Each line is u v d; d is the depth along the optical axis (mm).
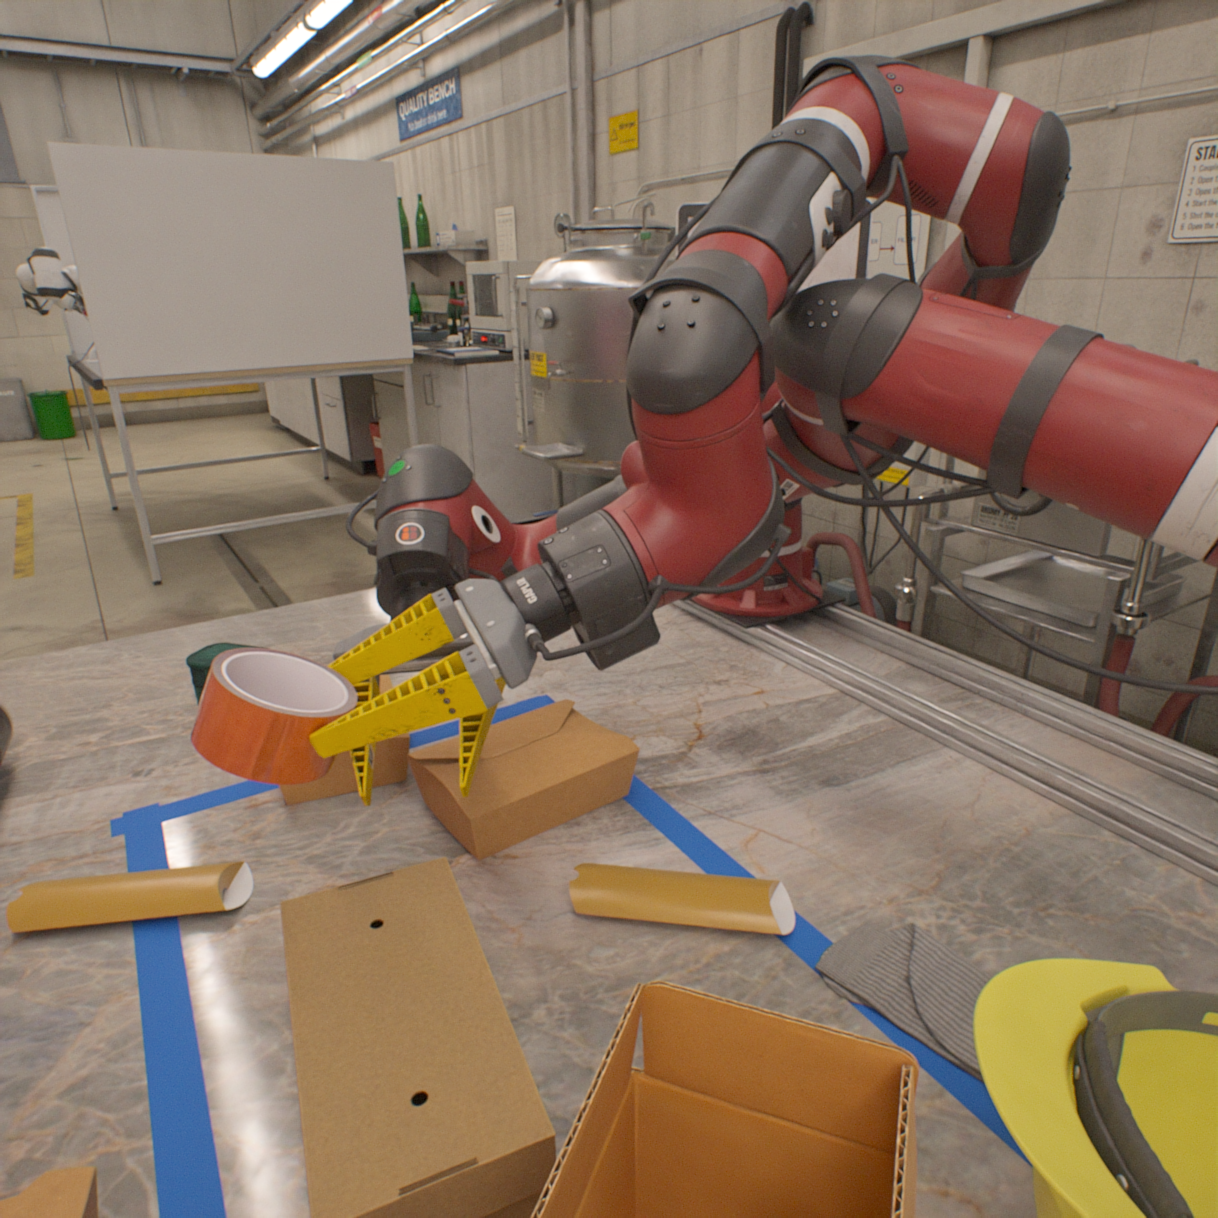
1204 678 1592
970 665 1086
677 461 545
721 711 1047
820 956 669
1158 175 1914
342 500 5057
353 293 3778
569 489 4270
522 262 3805
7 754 981
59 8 6771
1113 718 952
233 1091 567
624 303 2720
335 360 3819
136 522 4674
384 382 4717
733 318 512
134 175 3201
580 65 3575
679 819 841
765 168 600
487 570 857
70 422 7285
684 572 584
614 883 720
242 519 4693
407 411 4118
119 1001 640
